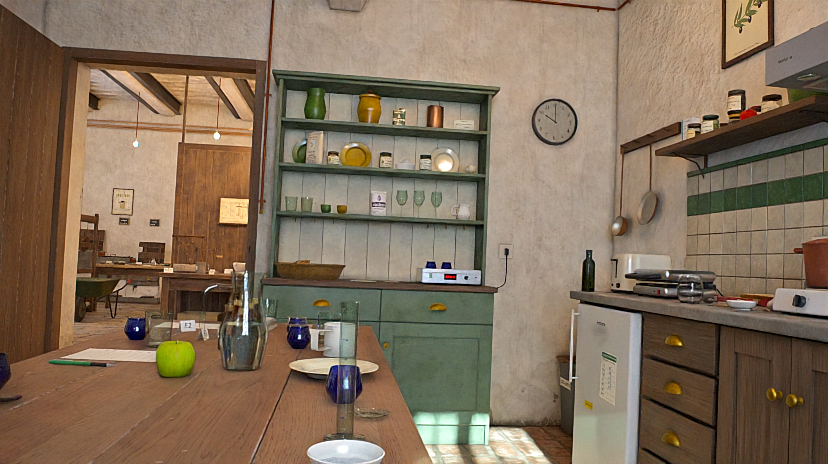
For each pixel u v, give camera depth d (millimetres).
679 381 2037
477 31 3889
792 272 2327
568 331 3892
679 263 3154
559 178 3923
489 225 3852
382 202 3593
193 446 769
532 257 3880
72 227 3855
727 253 2738
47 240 3410
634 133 3721
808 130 2289
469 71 3873
